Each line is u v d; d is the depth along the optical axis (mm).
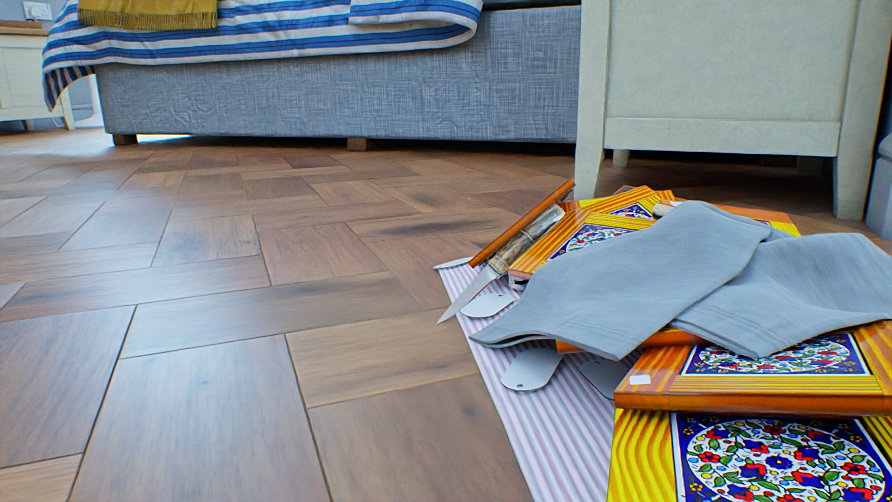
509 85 1376
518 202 884
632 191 558
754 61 749
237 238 708
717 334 263
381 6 1381
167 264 609
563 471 264
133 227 777
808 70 727
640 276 339
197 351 406
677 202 517
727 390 211
